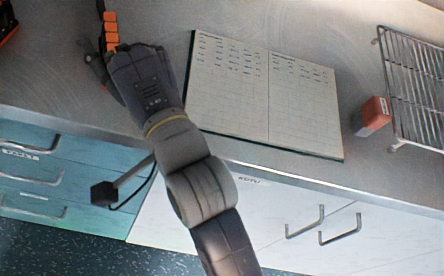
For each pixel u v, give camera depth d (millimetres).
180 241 1179
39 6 635
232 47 718
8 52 576
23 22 610
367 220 852
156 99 452
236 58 707
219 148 617
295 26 824
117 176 777
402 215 805
